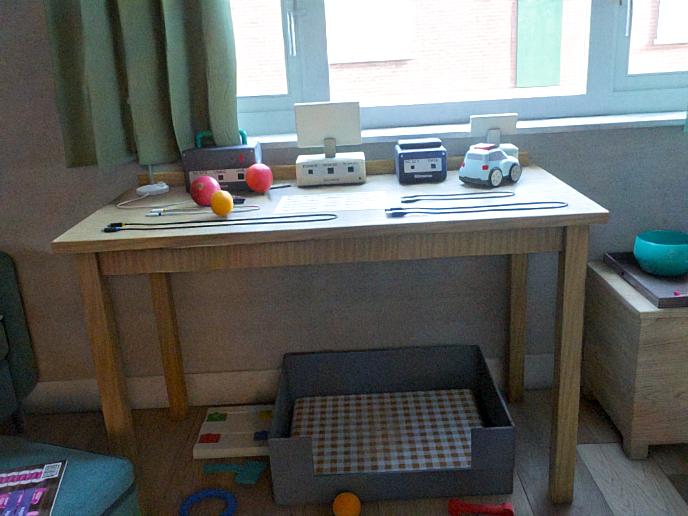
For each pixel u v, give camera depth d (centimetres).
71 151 189.1
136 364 222.1
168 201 177.2
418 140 185.8
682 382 175.8
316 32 202.1
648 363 174.1
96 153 182.0
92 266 149.2
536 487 175.4
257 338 219.2
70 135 188.3
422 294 214.5
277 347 220.2
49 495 121.7
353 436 190.6
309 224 146.3
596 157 200.9
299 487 172.2
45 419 222.7
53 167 201.6
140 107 181.7
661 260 185.0
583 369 216.5
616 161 201.3
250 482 180.8
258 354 221.0
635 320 173.6
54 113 196.6
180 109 181.1
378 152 200.4
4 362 198.4
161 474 190.0
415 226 143.4
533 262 211.2
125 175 202.4
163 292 203.5
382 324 217.7
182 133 182.0
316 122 183.8
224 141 184.5
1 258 197.6
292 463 169.9
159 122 184.8
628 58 206.4
